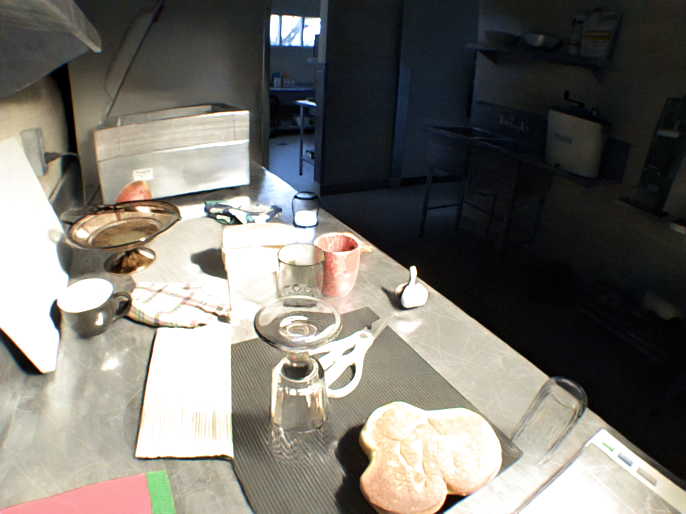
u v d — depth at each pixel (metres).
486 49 2.380
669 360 1.800
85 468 0.343
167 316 0.570
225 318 0.624
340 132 3.765
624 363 1.795
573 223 2.421
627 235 2.036
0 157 0.538
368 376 0.523
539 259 2.755
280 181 1.316
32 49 0.563
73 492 0.313
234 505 0.339
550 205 2.573
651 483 0.313
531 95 2.463
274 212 1.006
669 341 1.678
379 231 3.249
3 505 0.301
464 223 3.418
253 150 1.610
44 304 0.523
